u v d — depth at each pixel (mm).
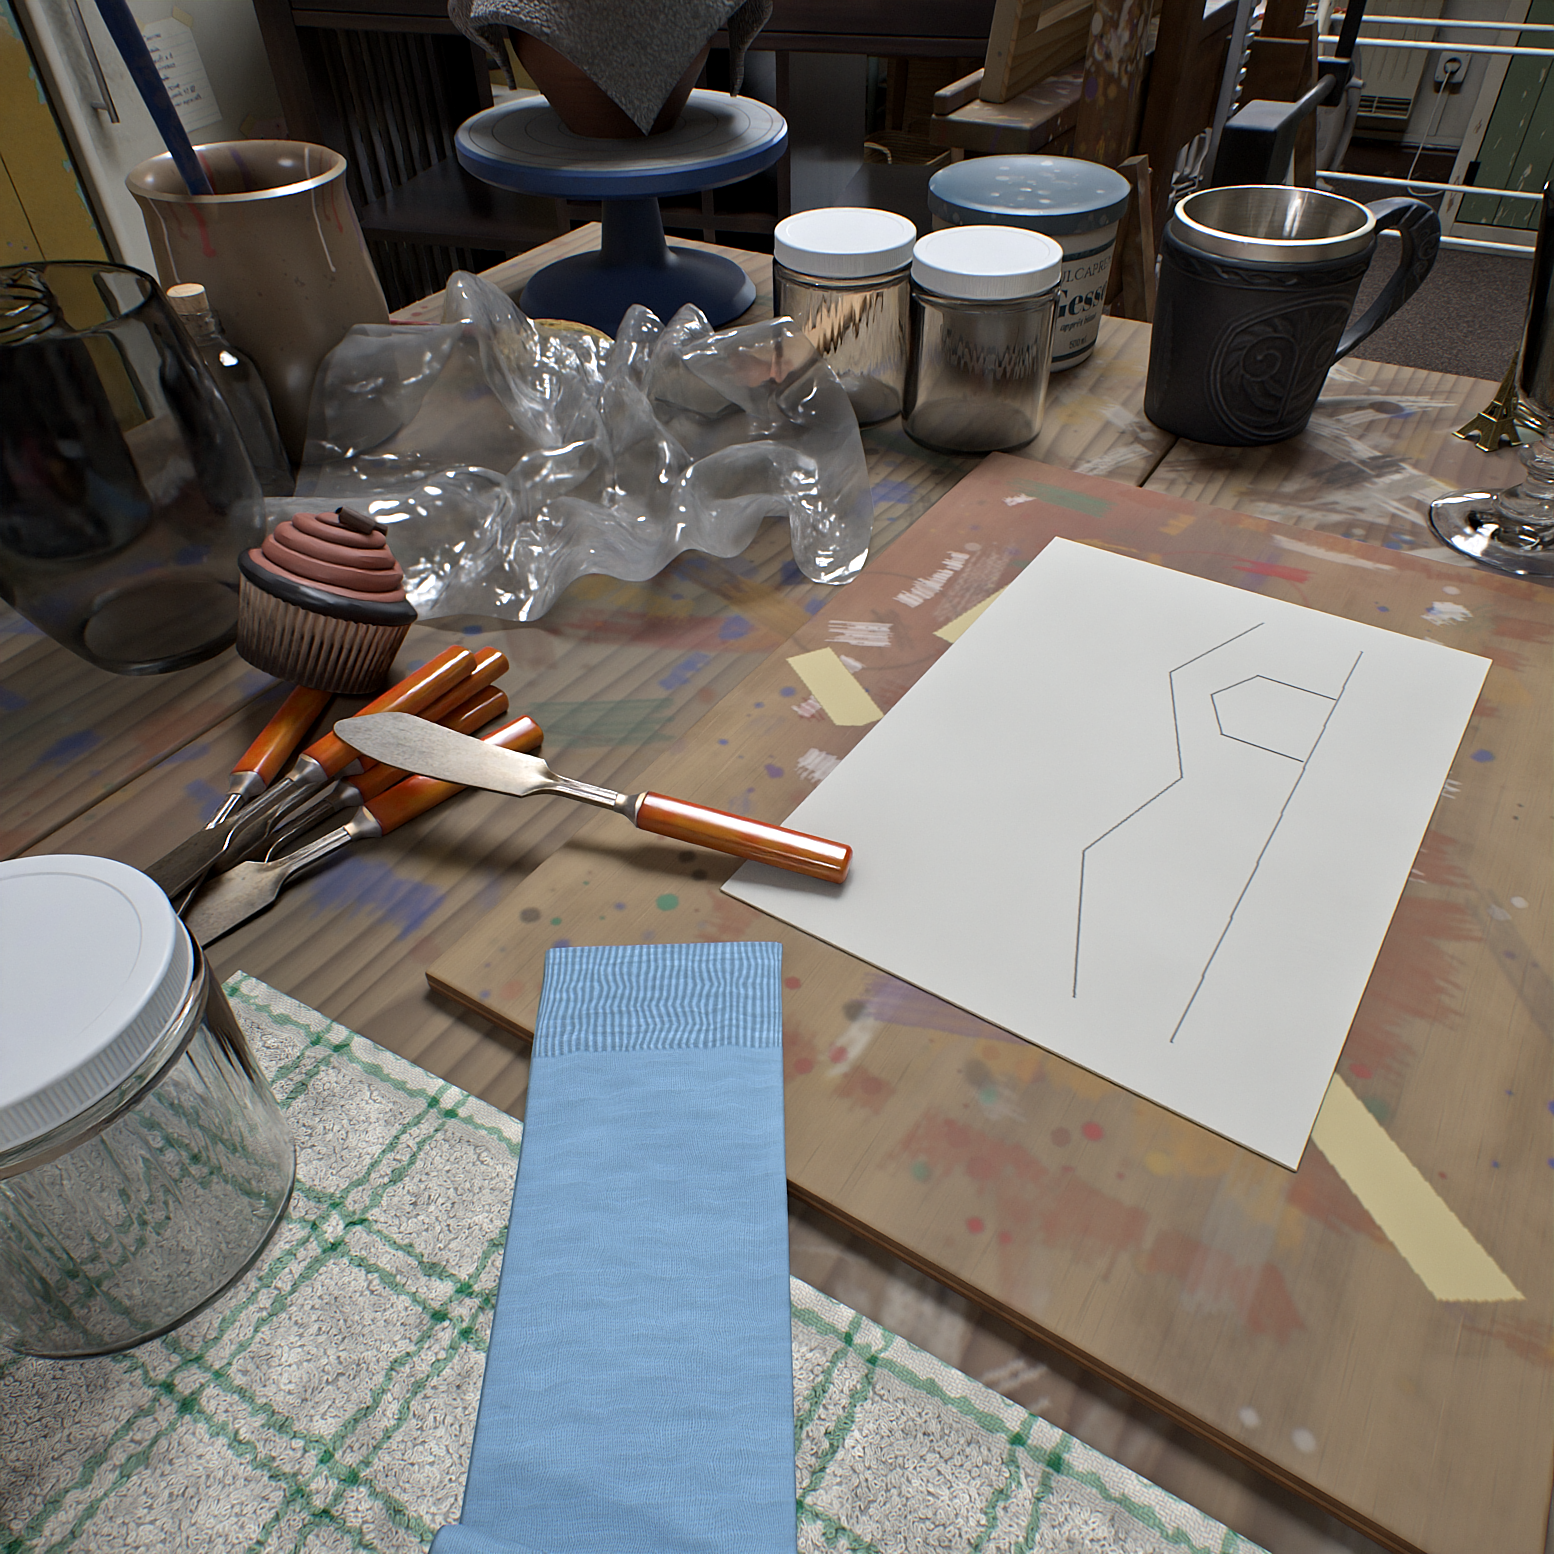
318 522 442
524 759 404
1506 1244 293
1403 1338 276
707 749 437
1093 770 423
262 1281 295
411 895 396
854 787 418
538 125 735
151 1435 270
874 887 382
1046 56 928
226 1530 256
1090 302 683
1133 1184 305
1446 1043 336
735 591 533
